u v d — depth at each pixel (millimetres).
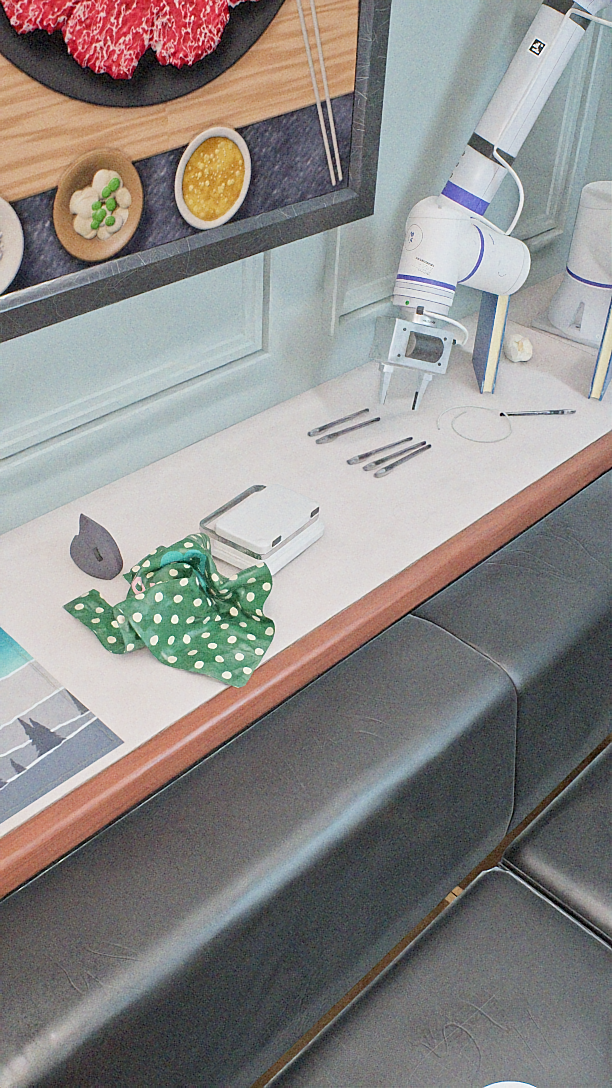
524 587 1586
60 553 1526
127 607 1323
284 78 1448
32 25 1139
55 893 1129
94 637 1387
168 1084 1125
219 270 1633
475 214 1778
